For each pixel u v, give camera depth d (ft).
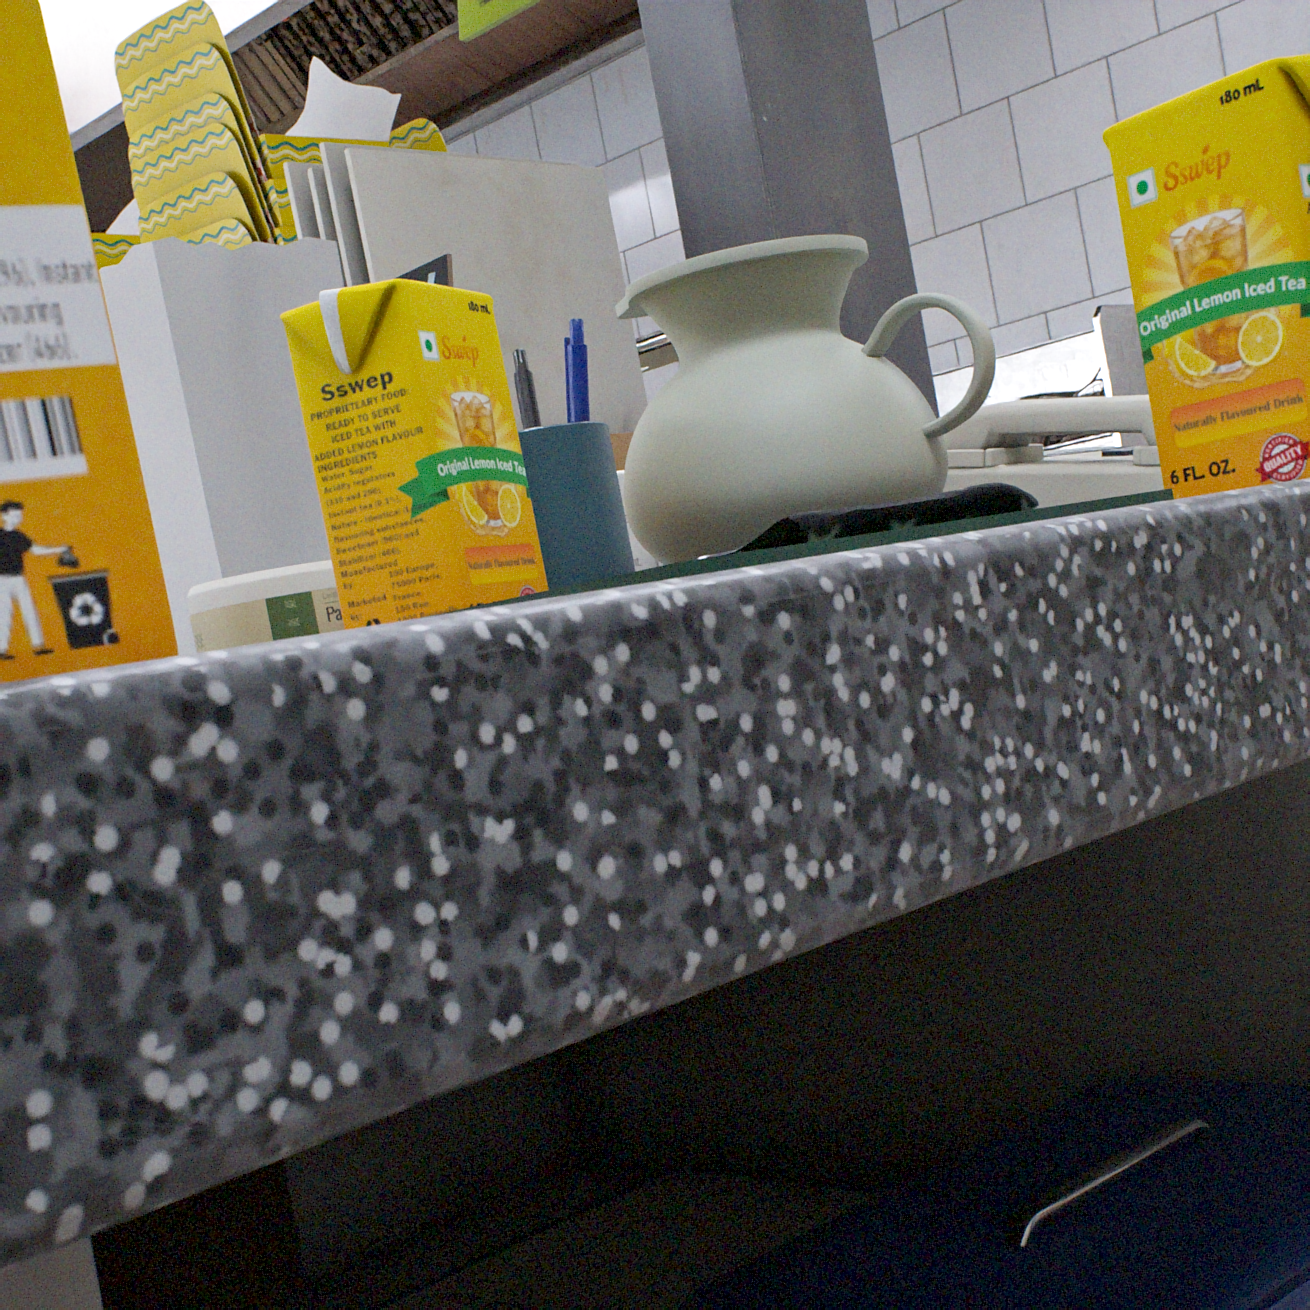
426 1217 3.201
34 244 0.645
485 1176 3.297
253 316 3.432
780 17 5.002
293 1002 0.466
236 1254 2.945
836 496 1.743
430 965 0.496
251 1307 2.954
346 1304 2.881
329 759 0.481
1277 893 2.411
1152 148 1.577
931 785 0.656
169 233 5.302
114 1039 0.432
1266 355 1.521
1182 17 10.560
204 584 2.172
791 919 0.598
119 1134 0.431
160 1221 2.863
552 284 4.997
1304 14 10.096
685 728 0.574
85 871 0.432
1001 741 0.689
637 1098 3.321
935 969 2.813
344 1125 0.477
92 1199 0.425
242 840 0.461
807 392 1.751
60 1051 0.423
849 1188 2.951
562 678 0.541
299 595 2.138
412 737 0.501
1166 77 10.672
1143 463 3.459
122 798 0.440
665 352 13.617
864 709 0.635
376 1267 3.030
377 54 14.475
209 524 3.281
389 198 4.632
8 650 0.630
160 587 0.660
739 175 4.940
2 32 0.645
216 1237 2.924
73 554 0.644
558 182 5.059
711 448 1.755
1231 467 1.563
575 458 2.767
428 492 1.683
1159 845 2.518
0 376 0.635
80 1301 0.541
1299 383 1.501
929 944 2.814
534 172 4.999
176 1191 0.443
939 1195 2.048
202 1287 2.900
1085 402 3.562
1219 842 2.456
